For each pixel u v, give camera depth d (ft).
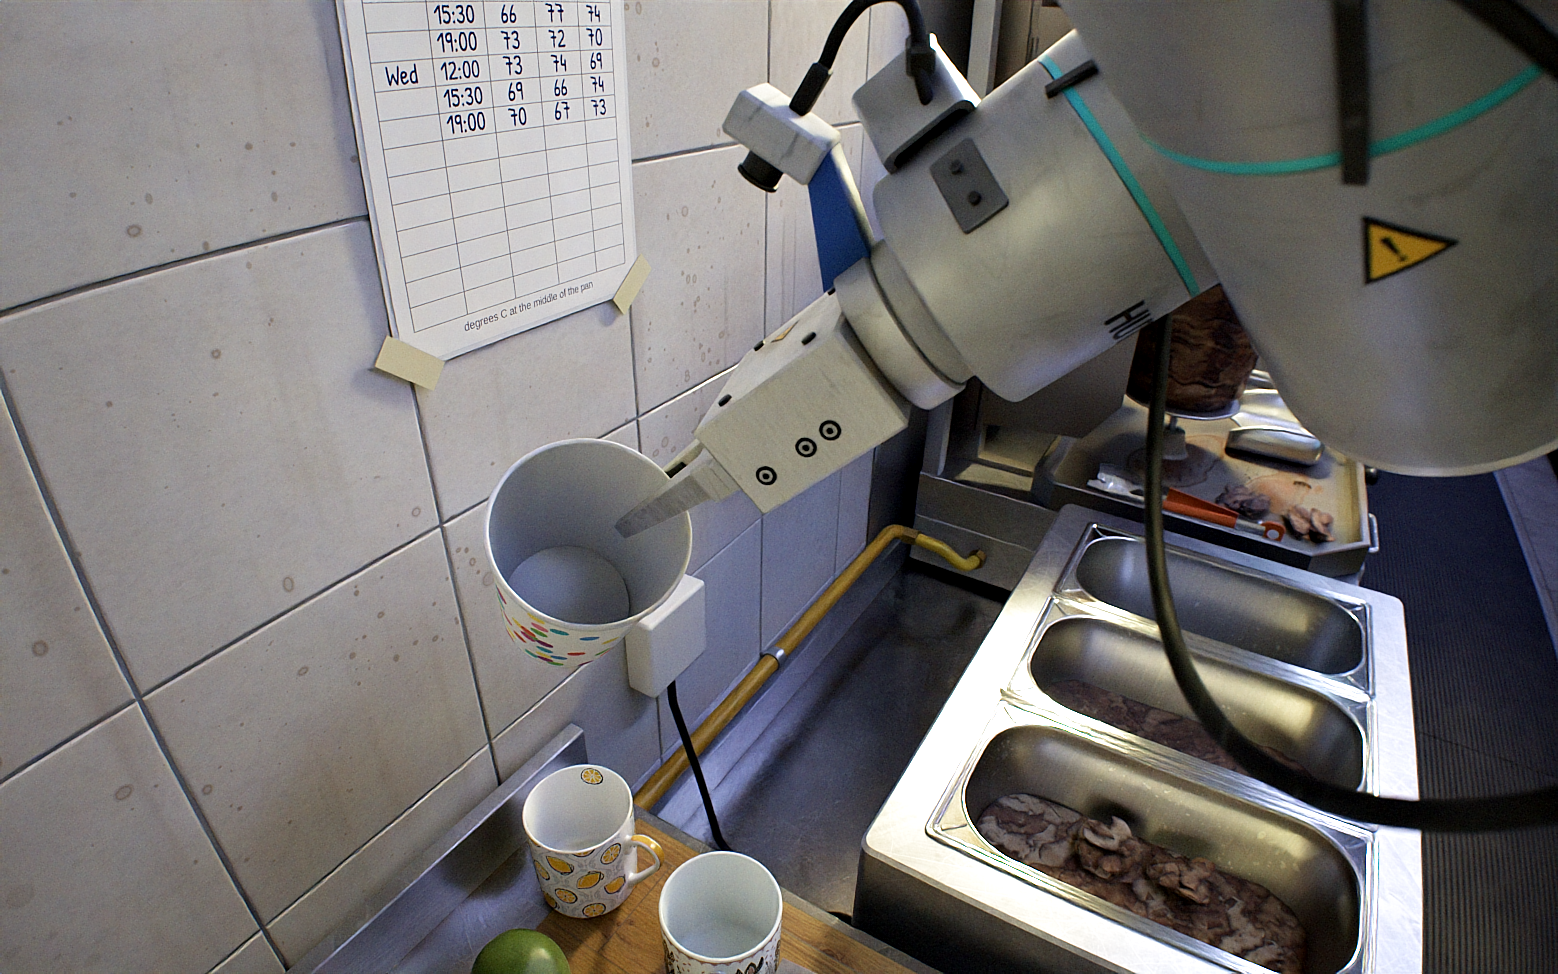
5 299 0.966
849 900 2.767
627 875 2.009
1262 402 4.727
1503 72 0.364
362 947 1.759
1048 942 1.770
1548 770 5.935
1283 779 0.465
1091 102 0.773
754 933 1.954
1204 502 3.767
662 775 2.778
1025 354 0.890
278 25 1.176
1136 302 0.848
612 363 2.092
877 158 3.065
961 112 0.951
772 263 2.625
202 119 1.125
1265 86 0.414
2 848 1.101
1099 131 0.769
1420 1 0.344
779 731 3.442
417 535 1.706
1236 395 4.006
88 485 1.126
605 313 2.018
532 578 1.463
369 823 1.789
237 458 1.326
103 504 1.152
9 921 1.120
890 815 2.057
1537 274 0.456
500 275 1.697
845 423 0.982
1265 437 4.272
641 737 2.732
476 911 2.008
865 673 3.758
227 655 1.396
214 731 1.405
